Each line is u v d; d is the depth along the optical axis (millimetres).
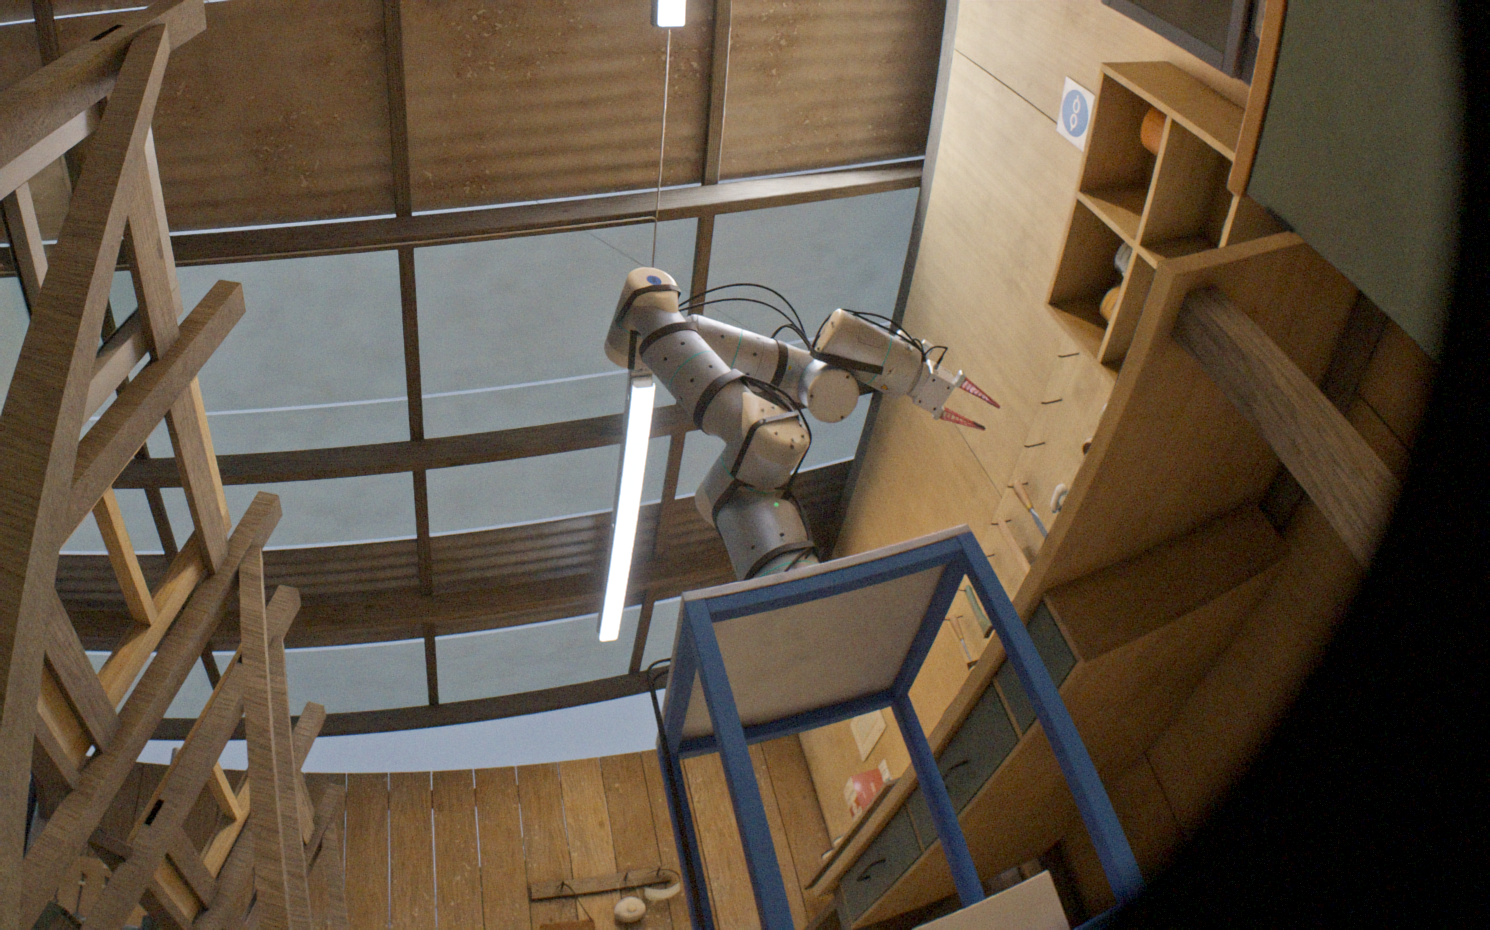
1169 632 998
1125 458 1032
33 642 404
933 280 2802
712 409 1474
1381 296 592
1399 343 856
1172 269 917
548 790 3517
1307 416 649
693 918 876
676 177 3062
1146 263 1502
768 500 1321
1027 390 2197
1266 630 1054
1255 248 919
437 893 3033
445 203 3009
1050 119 2121
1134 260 1497
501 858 3188
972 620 2280
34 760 1124
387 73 2783
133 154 936
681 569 3672
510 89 2902
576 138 2976
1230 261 907
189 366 1436
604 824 3305
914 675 1114
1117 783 1377
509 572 3724
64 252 727
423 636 3843
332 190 2951
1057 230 2091
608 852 3159
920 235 3003
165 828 1329
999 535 2216
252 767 1216
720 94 2918
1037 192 2191
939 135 2854
